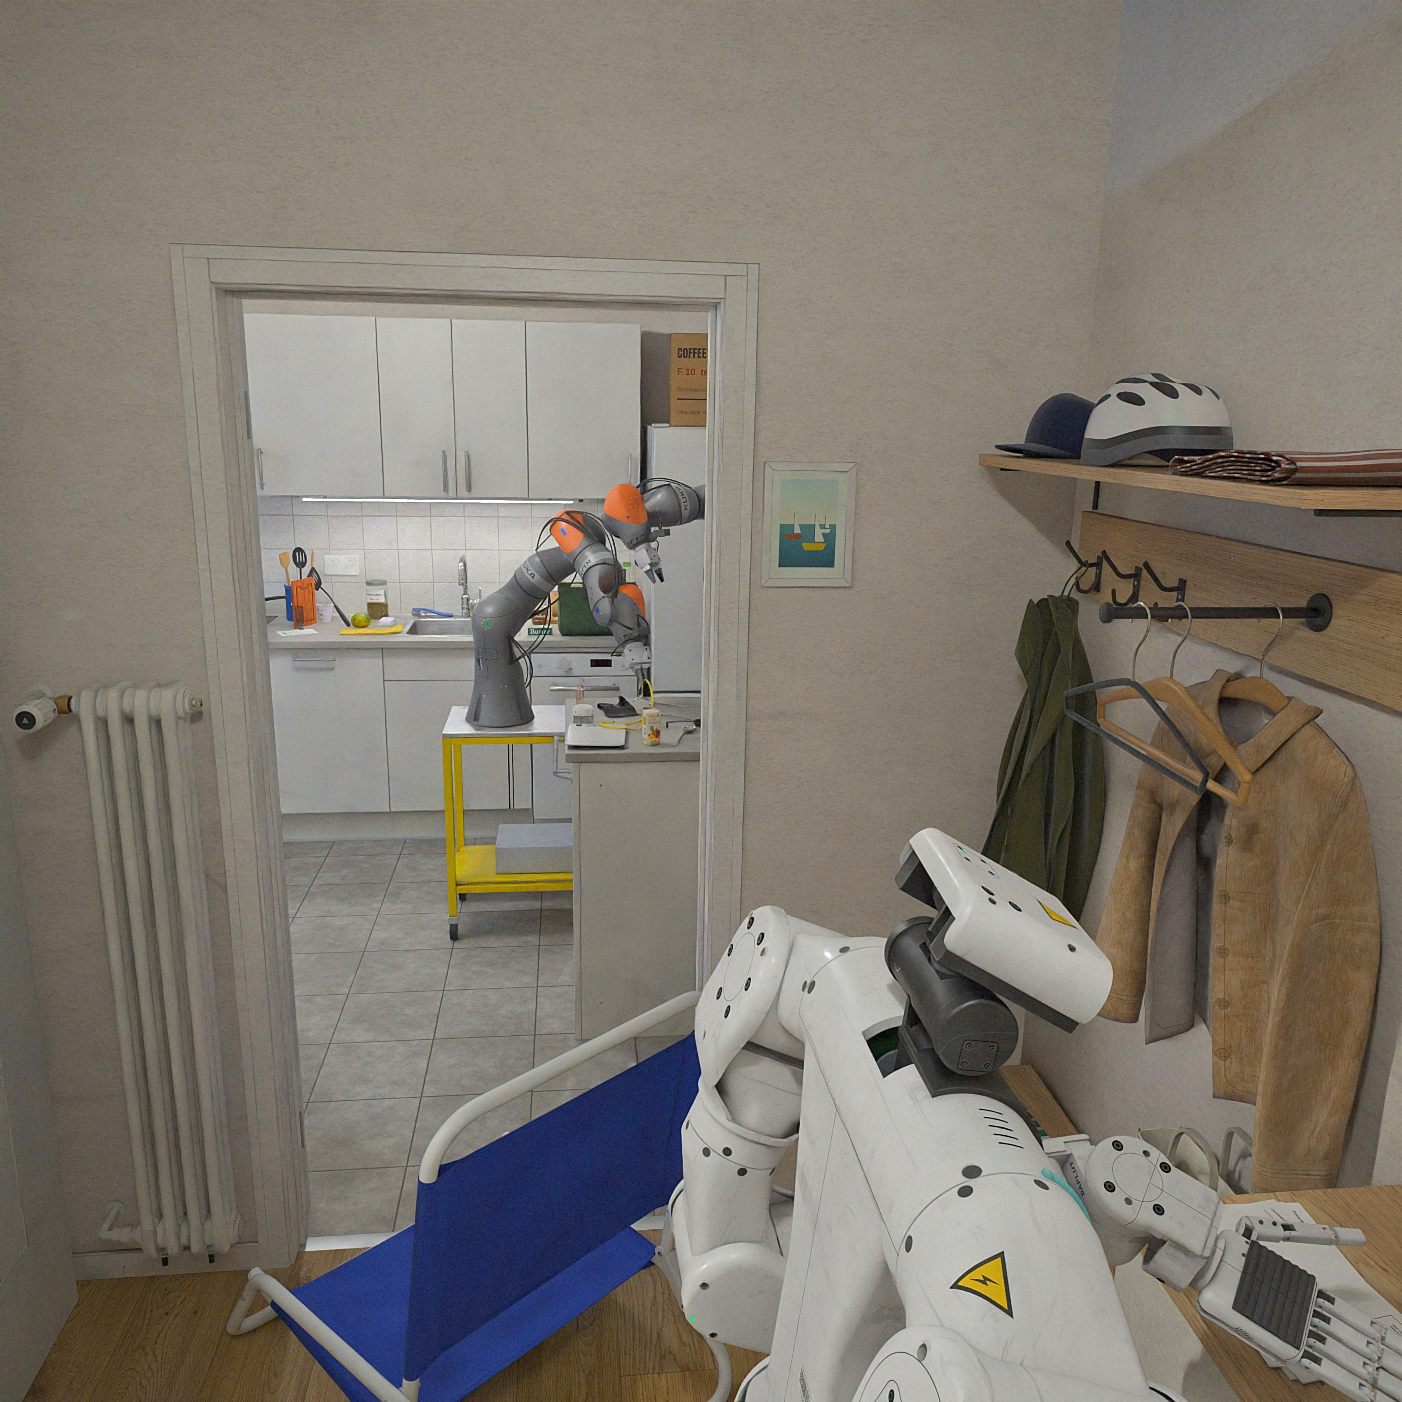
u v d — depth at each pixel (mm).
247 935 2324
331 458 4780
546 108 2026
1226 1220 1294
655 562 3764
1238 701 1635
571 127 2038
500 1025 3527
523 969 3881
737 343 2150
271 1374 2245
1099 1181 1016
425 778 4905
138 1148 2280
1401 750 1410
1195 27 1853
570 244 2085
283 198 2014
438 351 4725
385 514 5173
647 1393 2218
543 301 2159
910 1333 509
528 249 2079
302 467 4776
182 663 2189
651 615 4831
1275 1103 1425
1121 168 2104
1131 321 2072
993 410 2248
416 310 4986
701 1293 935
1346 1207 1326
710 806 2382
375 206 2033
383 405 4753
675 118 2054
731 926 2439
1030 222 2168
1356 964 1397
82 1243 2464
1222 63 1778
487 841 5018
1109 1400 494
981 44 2082
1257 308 1695
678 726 3516
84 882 2272
